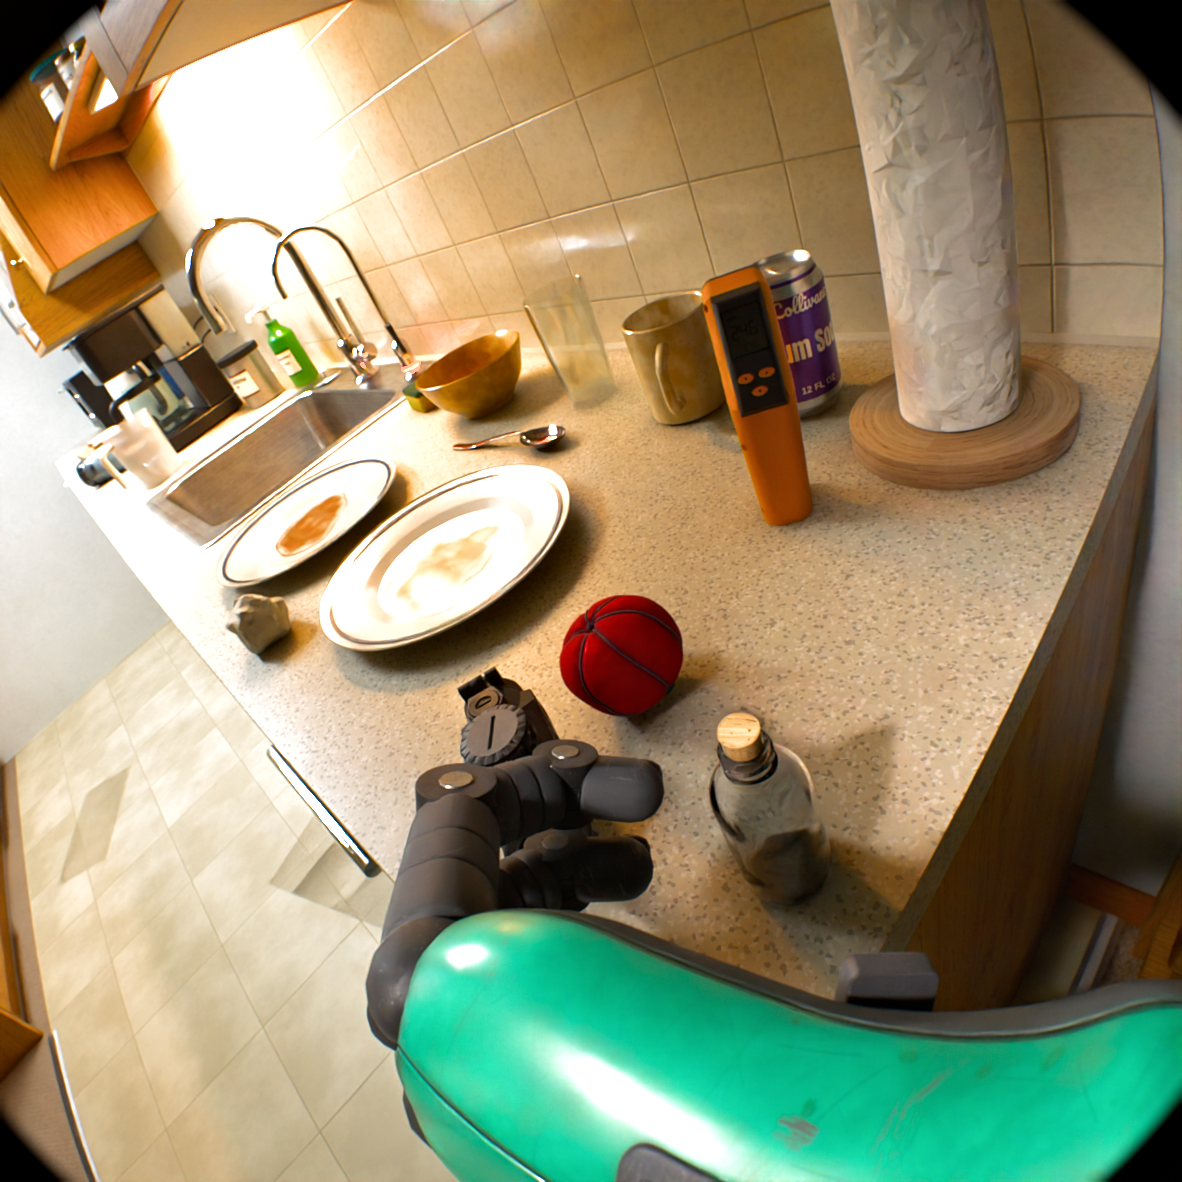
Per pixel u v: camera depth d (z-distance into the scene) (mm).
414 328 1164
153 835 2008
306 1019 1339
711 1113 78
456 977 104
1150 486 530
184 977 1539
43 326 1762
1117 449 390
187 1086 1307
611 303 813
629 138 636
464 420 877
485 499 652
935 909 303
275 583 730
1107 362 456
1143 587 594
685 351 582
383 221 1003
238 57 936
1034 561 356
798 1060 80
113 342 1373
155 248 1804
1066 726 477
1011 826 403
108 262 1835
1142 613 611
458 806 164
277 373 1765
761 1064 81
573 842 199
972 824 311
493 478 664
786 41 480
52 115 1239
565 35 595
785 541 451
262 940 1541
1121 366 447
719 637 409
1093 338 479
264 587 734
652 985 93
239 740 2209
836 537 434
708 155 596
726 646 401
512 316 959
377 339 1284
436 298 1055
